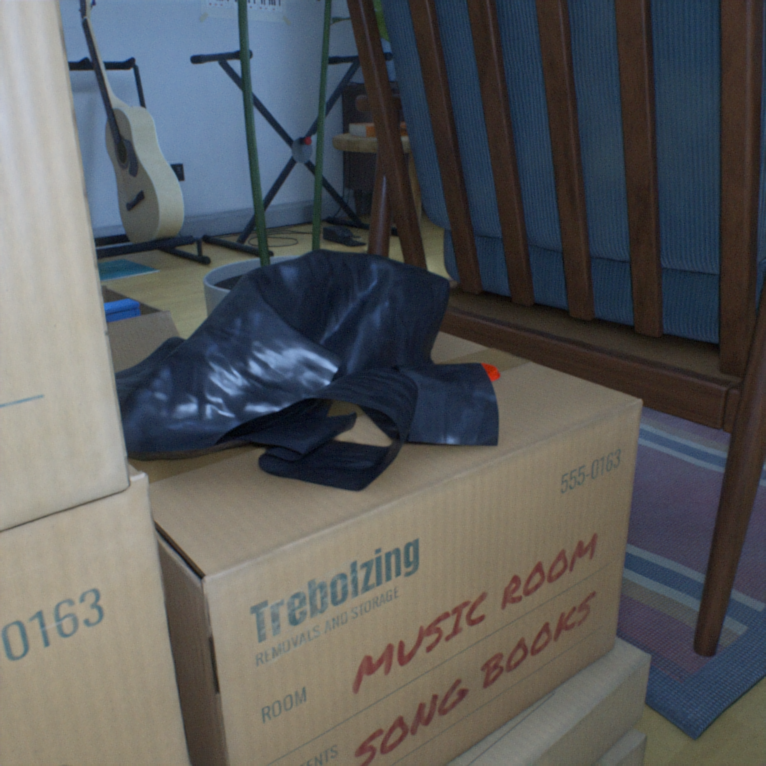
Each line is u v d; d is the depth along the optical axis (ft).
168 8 9.767
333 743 1.452
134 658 1.076
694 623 2.827
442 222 3.555
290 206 11.731
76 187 0.819
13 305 0.809
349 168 11.915
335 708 1.428
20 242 0.797
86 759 1.066
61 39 0.771
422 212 12.722
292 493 1.413
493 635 1.687
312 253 1.894
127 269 8.909
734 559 2.535
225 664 1.238
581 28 2.527
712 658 2.643
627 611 2.901
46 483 0.884
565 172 2.779
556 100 2.654
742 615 2.849
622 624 2.824
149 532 1.040
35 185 0.791
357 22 3.152
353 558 1.351
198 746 1.423
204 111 10.459
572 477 1.709
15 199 0.782
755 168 2.250
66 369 0.864
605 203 2.788
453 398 1.583
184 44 10.029
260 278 1.743
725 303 2.511
